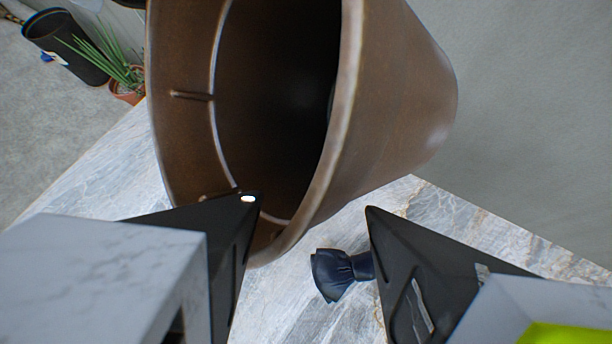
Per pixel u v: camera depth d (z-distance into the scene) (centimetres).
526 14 32.3
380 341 28.1
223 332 5.4
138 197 38.3
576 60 33.1
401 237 6.7
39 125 151.4
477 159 57.0
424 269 5.3
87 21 145.1
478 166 58.6
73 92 160.3
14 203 130.5
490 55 38.6
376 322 28.9
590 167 43.4
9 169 139.9
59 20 142.2
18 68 175.6
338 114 5.5
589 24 29.7
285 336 29.2
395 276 6.6
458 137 55.1
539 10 31.3
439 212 33.3
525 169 51.6
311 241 33.3
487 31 36.3
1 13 200.4
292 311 30.2
